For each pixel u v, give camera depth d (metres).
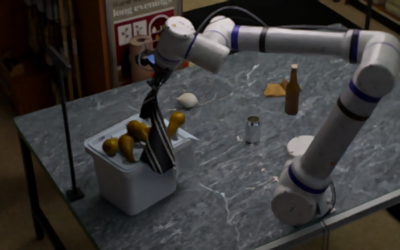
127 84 4.205
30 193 3.918
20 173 4.567
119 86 4.185
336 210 3.150
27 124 3.666
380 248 4.032
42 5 4.457
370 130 3.604
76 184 3.299
